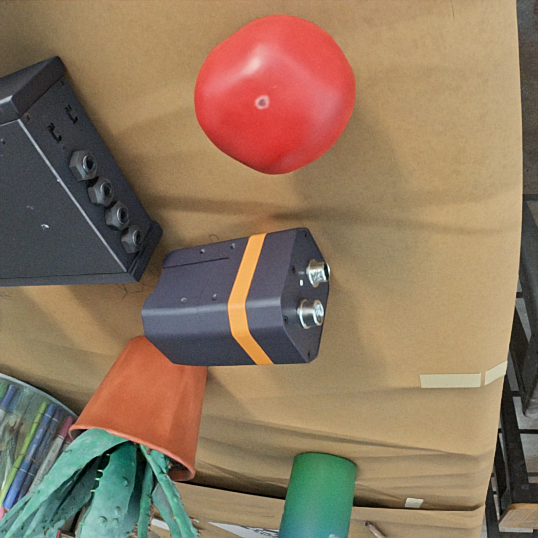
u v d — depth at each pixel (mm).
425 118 212
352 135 229
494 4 170
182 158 265
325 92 156
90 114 253
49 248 281
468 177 231
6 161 229
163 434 373
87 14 205
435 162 229
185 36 206
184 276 289
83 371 552
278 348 253
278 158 170
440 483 597
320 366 411
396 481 622
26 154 222
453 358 358
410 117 214
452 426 452
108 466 335
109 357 500
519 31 921
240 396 498
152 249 304
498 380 386
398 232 272
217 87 158
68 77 235
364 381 415
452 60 187
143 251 296
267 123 159
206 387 500
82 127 247
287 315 245
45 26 213
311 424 517
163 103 238
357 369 402
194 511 1155
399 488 645
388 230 272
